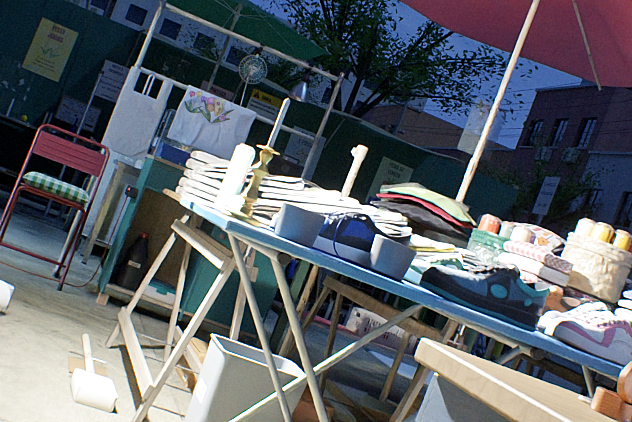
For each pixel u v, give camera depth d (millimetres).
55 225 9178
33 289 5139
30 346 3797
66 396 3267
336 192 3747
